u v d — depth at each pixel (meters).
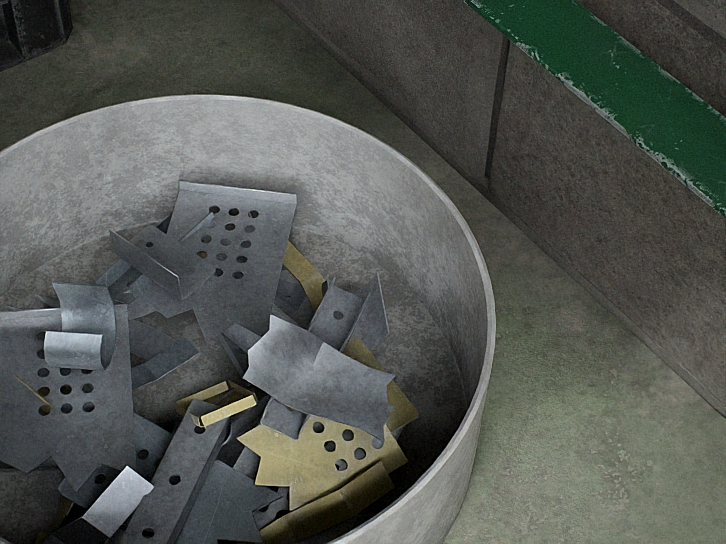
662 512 0.762
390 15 0.890
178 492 0.701
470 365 0.779
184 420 0.727
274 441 0.724
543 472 0.776
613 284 0.830
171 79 0.960
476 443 0.737
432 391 0.802
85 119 0.797
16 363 0.752
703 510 0.764
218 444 0.724
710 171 0.601
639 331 0.832
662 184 0.752
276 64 0.972
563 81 0.635
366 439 0.735
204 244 0.799
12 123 0.932
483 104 0.853
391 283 0.849
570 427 0.795
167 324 0.827
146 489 0.699
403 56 0.900
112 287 0.805
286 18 1.001
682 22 0.684
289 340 0.716
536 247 0.875
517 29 0.654
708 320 0.773
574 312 0.845
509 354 0.825
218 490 0.722
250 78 0.963
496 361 0.822
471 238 0.745
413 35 0.879
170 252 0.785
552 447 0.786
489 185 0.892
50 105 0.943
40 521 0.746
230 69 0.968
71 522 0.699
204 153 0.839
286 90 0.956
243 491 0.720
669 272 0.782
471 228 0.884
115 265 0.806
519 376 0.815
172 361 0.795
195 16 1.000
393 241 0.831
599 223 0.814
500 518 0.758
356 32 0.934
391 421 0.744
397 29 0.891
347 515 0.713
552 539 0.751
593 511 0.762
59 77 0.959
